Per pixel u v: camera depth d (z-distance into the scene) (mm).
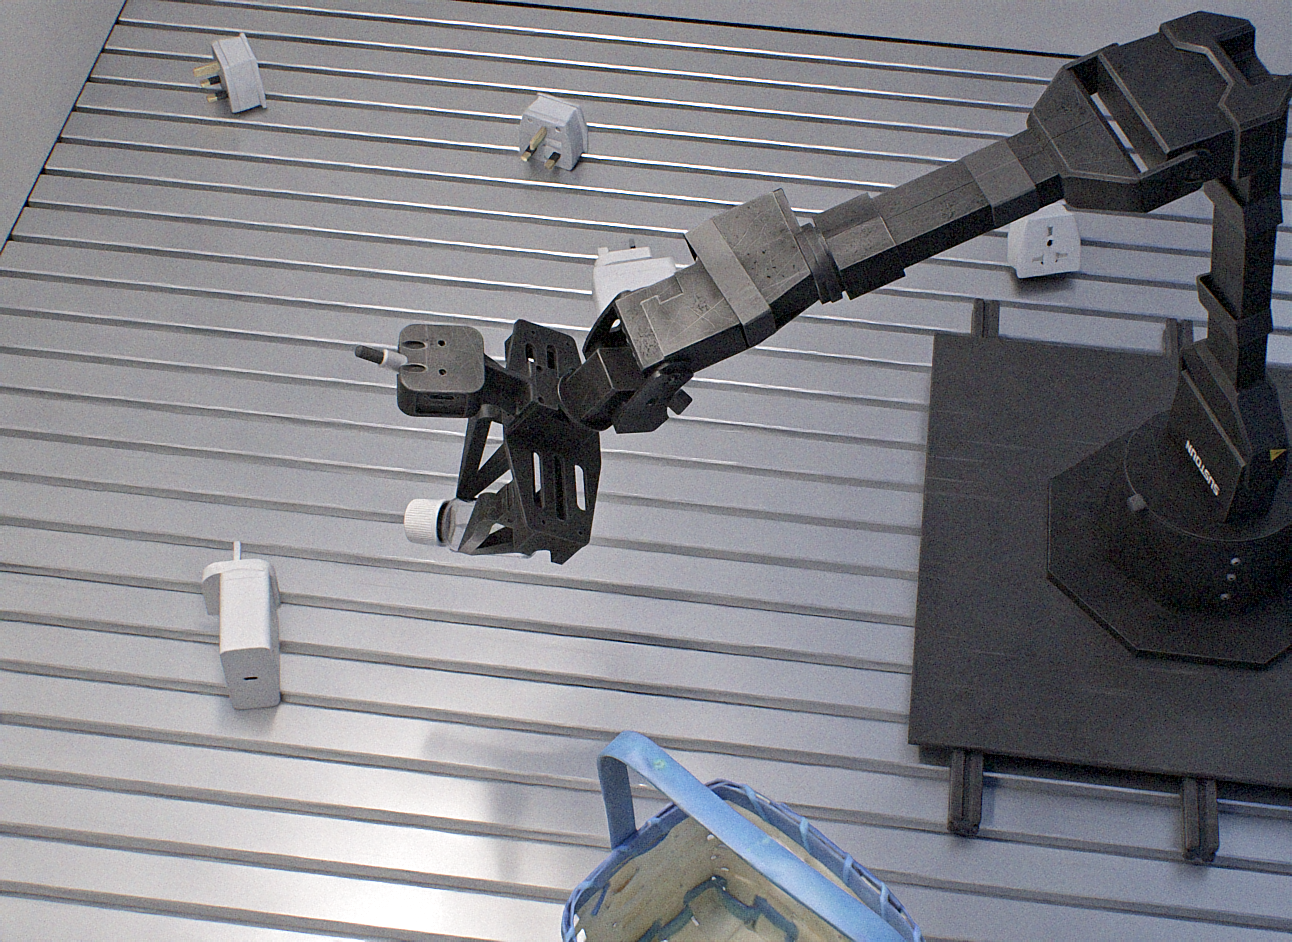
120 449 1581
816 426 1613
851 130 1848
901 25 1925
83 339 1656
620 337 1232
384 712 1441
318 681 1445
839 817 1393
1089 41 1913
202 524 1535
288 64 1891
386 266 1719
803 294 1178
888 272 1172
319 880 1343
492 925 1325
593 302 1697
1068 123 1171
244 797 1386
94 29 1874
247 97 1833
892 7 1912
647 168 1819
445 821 1377
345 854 1356
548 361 1298
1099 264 1742
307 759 1417
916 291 1717
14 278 1699
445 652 1464
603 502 1558
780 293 1161
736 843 1103
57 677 1443
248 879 1342
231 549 1533
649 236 1751
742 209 1180
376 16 1942
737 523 1548
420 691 1442
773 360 1659
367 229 1748
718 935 1313
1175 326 1666
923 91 1886
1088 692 1422
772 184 1798
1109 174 1144
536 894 1350
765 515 1561
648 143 1830
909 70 1914
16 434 1598
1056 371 1622
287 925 1335
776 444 1600
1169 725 1406
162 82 1870
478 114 1852
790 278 1163
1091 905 1358
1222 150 1149
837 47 1925
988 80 1899
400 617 1483
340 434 1596
